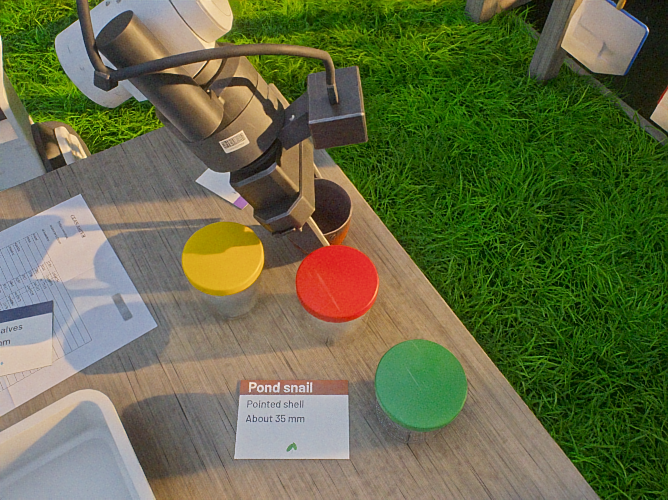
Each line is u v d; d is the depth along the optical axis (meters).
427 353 0.495
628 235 1.533
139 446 0.530
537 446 0.531
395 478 0.516
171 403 0.552
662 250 1.517
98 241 0.650
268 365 0.573
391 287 0.620
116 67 0.384
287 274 0.629
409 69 1.888
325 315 0.515
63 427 0.510
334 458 0.524
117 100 0.443
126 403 0.552
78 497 0.503
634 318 1.399
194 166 0.711
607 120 1.769
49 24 2.025
